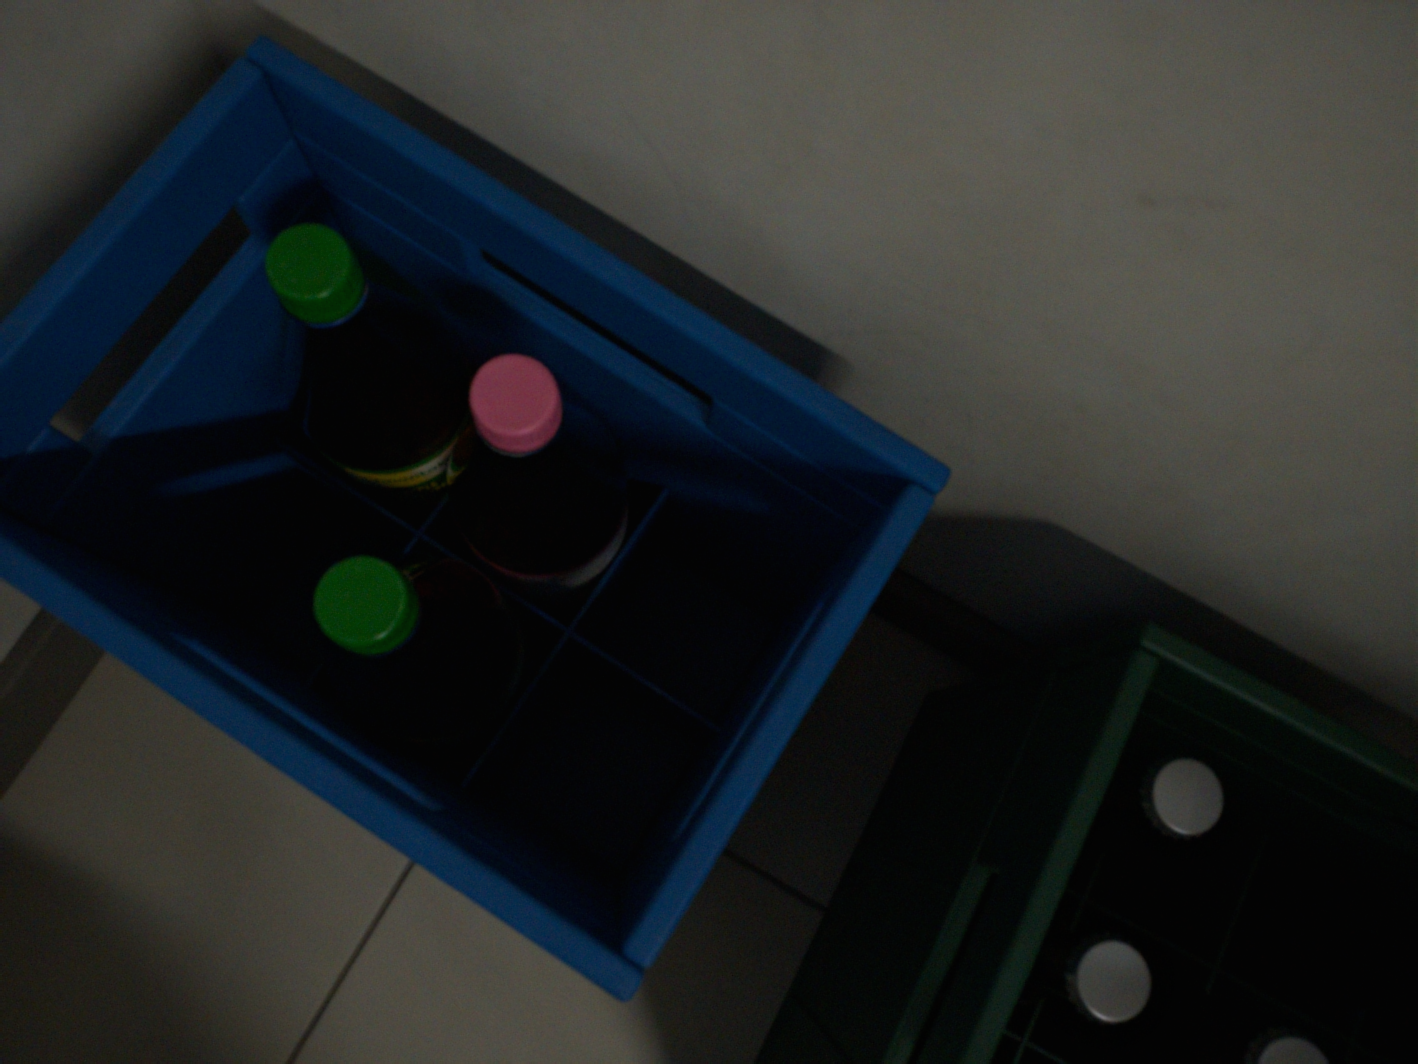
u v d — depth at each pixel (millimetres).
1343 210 236
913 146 293
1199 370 314
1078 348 336
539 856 425
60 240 451
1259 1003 551
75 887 612
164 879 617
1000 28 242
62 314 345
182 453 458
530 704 529
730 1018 624
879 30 262
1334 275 254
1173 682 408
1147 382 333
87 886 613
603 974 309
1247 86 222
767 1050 610
